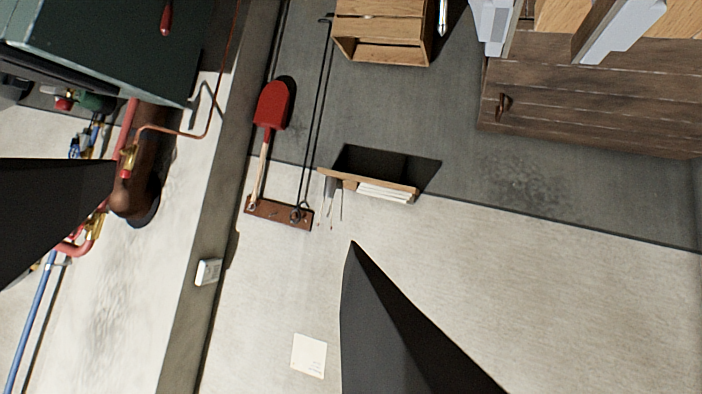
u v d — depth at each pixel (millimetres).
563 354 1148
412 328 71
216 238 1543
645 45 593
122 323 1399
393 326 70
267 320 1469
